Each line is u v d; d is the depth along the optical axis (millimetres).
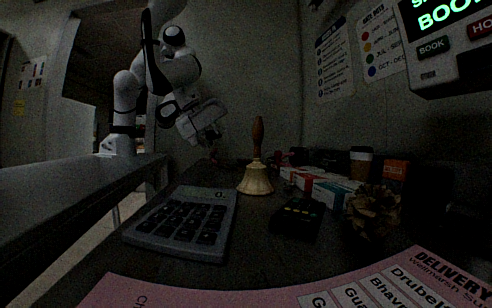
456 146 199
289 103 1014
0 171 146
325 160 556
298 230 165
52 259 85
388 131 408
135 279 79
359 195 158
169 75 398
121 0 777
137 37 2256
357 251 122
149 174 517
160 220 153
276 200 281
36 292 341
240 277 101
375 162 372
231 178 441
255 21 950
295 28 997
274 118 1003
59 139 949
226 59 938
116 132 577
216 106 538
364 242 135
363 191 174
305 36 937
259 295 83
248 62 960
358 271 94
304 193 324
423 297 51
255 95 978
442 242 95
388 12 325
